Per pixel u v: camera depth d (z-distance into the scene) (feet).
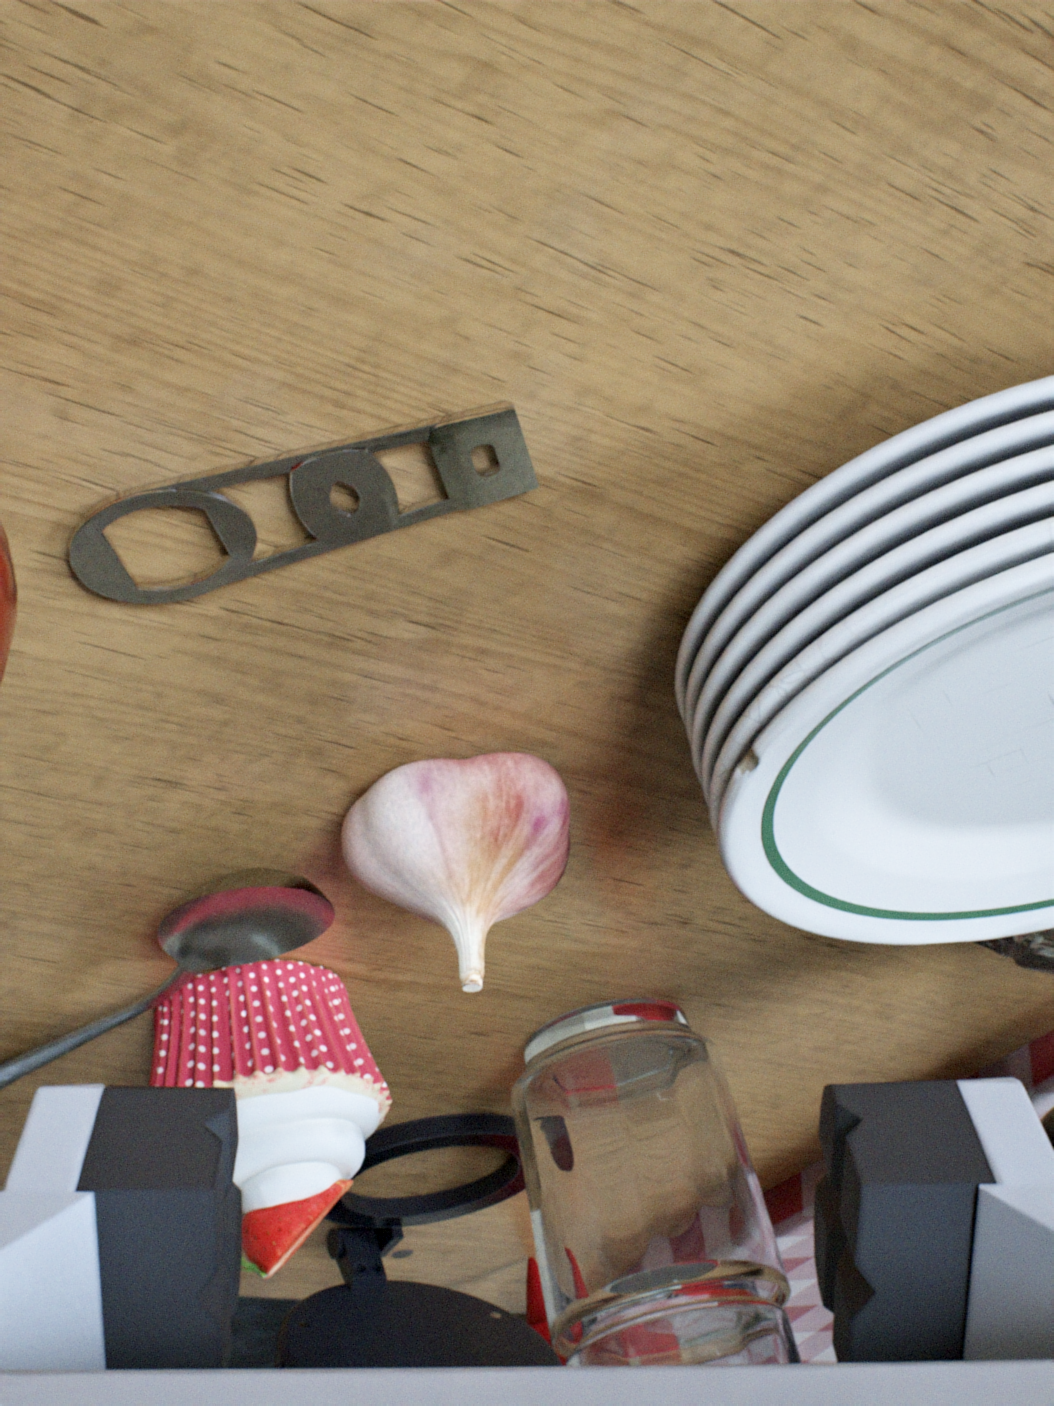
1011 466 1.468
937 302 1.489
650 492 1.602
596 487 1.585
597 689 1.808
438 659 1.727
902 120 1.342
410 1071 2.369
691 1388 0.402
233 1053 2.017
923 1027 2.547
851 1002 2.445
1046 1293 0.503
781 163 1.352
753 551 1.580
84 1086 0.558
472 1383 0.404
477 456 1.530
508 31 1.227
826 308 1.472
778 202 1.380
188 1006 2.077
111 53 1.187
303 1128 2.019
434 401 1.473
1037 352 1.554
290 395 1.441
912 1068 2.648
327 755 1.812
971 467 1.502
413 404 1.472
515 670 1.761
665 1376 0.407
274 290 1.359
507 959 2.189
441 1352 2.567
